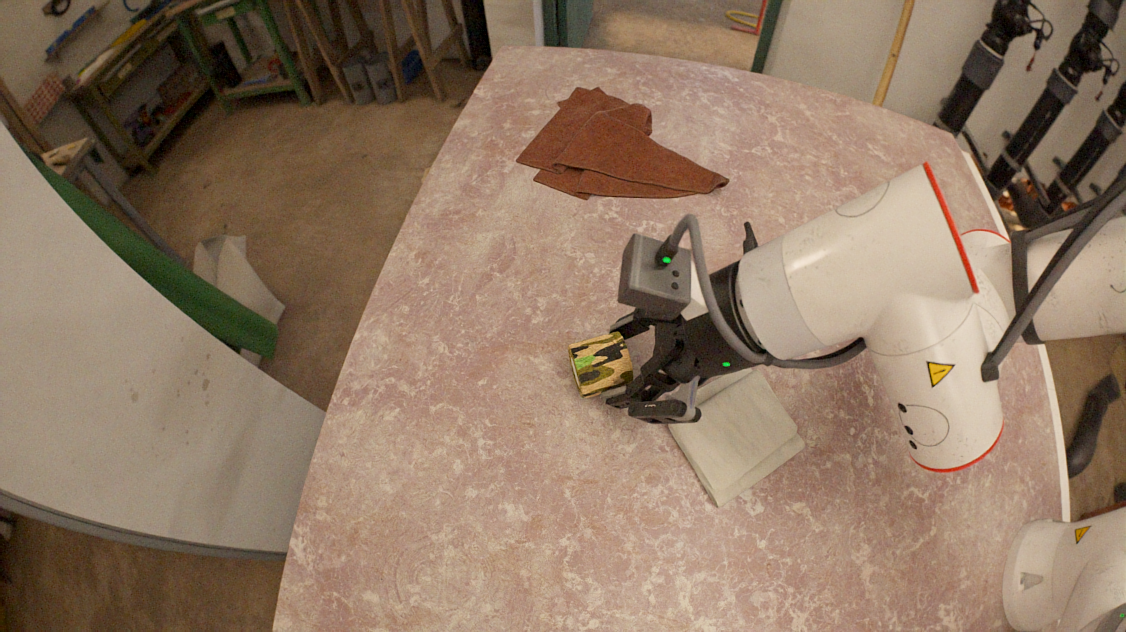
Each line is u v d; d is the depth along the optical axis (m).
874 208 0.199
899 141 0.641
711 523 0.368
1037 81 0.973
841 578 0.332
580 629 0.324
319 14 1.842
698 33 2.286
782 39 1.336
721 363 0.297
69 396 0.250
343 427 0.411
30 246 0.187
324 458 0.394
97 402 0.292
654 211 0.541
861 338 0.282
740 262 0.278
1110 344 1.250
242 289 1.187
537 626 0.326
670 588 0.341
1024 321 0.162
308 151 1.811
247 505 0.565
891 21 1.110
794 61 1.400
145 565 0.892
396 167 1.712
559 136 0.609
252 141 1.907
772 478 0.385
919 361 0.201
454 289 0.489
